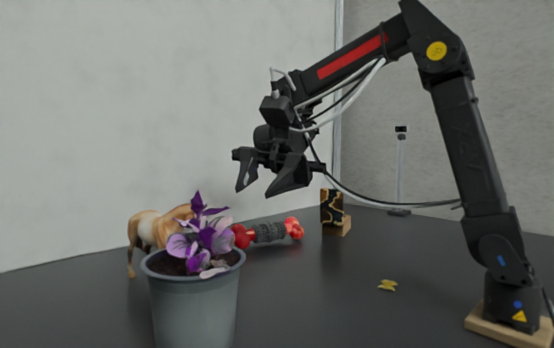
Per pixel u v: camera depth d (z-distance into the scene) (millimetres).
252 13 1014
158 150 829
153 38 803
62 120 680
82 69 700
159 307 350
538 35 917
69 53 682
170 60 840
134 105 776
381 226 969
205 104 911
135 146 783
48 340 408
